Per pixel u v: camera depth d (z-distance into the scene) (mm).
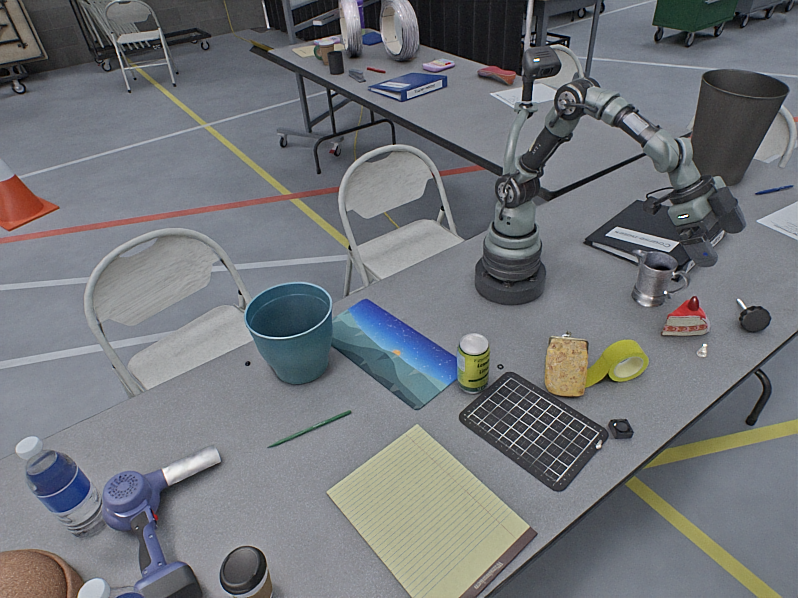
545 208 1646
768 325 1161
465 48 4195
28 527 926
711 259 873
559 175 1808
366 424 1051
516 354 1173
